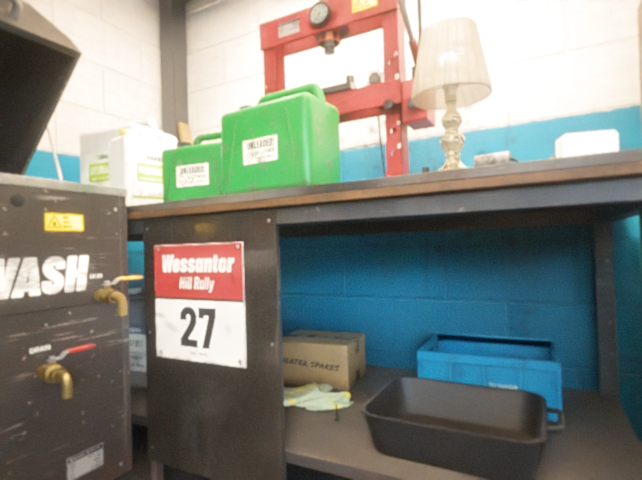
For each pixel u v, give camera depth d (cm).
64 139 182.7
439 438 93.1
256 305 102.8
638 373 140.3
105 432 107.9
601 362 135.6
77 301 102.6
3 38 137.7
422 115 119.8
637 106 140.3
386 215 87.3
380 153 182.9
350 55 189.6
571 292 149.0
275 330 100.1
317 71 197.7
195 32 234.7
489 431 111.7
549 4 152.3
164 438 118.1
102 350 107.9
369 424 102.3
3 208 89.3
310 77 199.5
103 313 108.4
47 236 97.0
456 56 87.9
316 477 123.4
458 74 87.1
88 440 103.9
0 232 88.7
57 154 179.9
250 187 106.9
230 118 110.6
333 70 193.7
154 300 120.0
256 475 102.8
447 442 92.3
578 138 85.0
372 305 184.8
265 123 104.0
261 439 102.1
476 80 87.2
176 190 123.5
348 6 132.2
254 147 105.8
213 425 109.4
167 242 117.4
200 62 233.0
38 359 94.4
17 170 139.0
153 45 227.0
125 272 114.5
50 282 97.1
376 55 183.7
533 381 119.3
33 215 94.5
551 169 70.3
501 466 87.7
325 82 195.7
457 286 167.5
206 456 110.6
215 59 227.8
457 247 167.5
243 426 104.7
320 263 197.1
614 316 134.0
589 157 67.8
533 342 144.2
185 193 122.3
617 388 133.7
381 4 127.0
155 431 119.8
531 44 155.0
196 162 120.9
